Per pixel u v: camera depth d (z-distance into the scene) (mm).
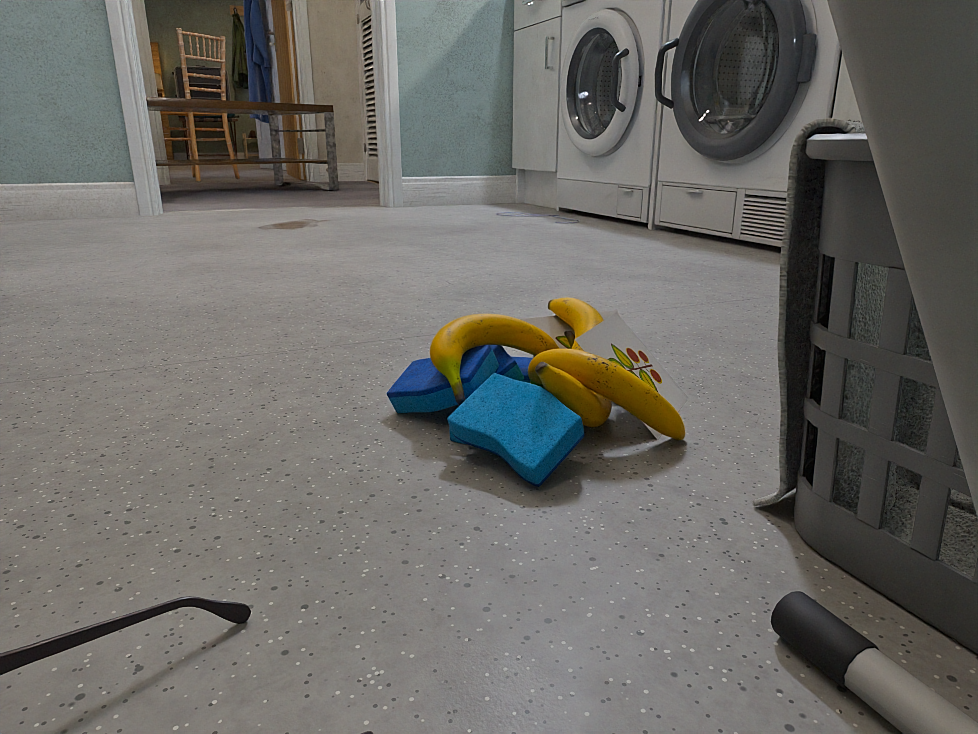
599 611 399
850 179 384
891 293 372
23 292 1224
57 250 1688
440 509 509
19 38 2181
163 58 7634
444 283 1316
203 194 3432
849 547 428
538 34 2617
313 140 4439
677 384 773
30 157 2285
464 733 317
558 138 2578
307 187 3972
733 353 887
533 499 524
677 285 1306
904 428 515
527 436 547
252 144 8263
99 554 452
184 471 566
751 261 1572
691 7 1840
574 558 450
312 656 364
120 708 330
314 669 355
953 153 87
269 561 445
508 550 458
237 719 324
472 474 563
